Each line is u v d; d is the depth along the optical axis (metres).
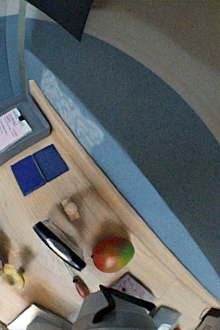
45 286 0.205
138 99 0.150
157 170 0.192
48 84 0.308
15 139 0.333
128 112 0.174
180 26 0.060
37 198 0.311
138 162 0.215
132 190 0.276
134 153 0.211
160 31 0.077
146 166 0.206
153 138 0.167
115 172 0.288
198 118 0.108
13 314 0.101
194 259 0.229
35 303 0.159
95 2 0.080
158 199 0.225
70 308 0.190
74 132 0.337
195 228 0.184
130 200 0.307
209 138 0.109
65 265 0.249
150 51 0.100
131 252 0.270
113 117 0.201
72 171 0.383
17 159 0.329
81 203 0.353
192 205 0.169
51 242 0.187
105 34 0.115
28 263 0.221
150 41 0.091
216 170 0.117
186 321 0.209
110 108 0.194
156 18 0.067
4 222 0.243
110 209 0.375
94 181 0.351
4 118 0.341
